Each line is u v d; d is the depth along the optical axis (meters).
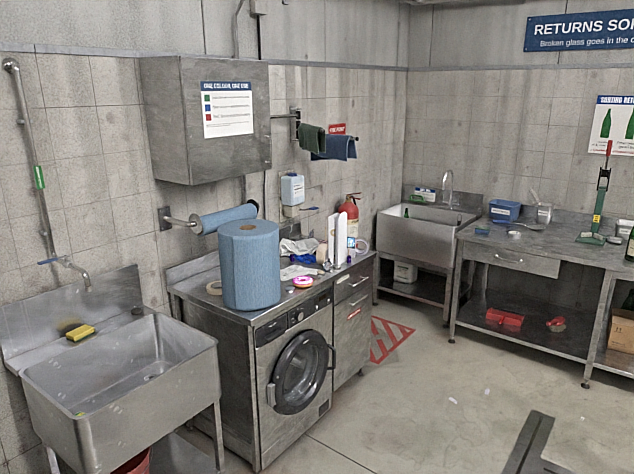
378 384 3.031
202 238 2.505
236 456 2.442
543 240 3.118
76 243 1.957
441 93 3.866
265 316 2.088
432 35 3.789
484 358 3.321
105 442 1.566
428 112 3.976
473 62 3.650
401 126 4.091
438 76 3.845
